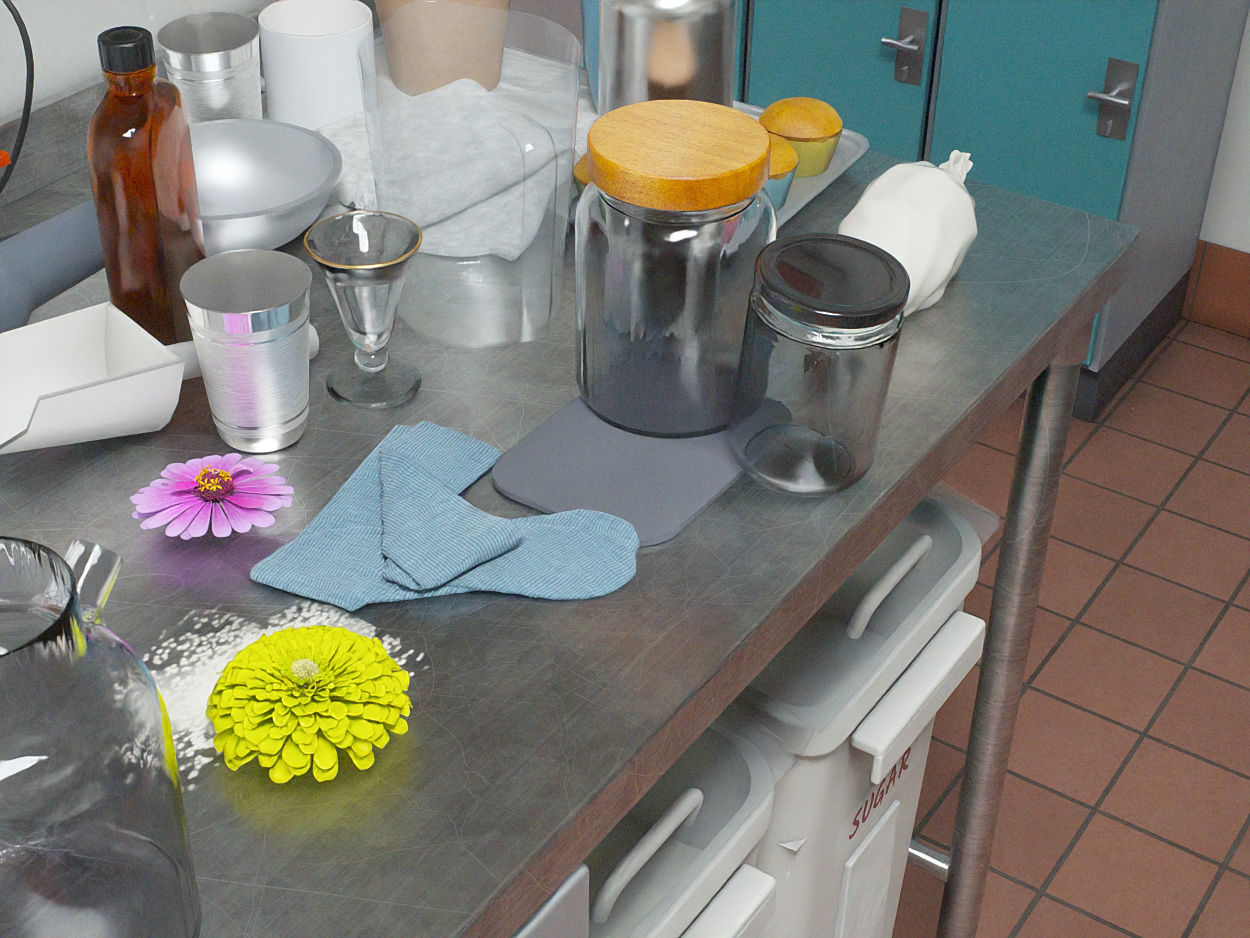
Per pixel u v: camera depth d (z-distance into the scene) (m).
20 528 1.050
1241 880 2.049
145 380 1.074
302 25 1.494
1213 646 2.374
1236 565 2.513
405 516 1.032
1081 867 2.060
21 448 1.055
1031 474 1.487
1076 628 2.398
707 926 1.216
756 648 1.004
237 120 1.369
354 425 1.141
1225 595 2.459
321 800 0.880
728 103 1.157
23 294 1.170
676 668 0.962
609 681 0.953
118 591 1.006
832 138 1.406
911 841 1.801
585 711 0.934
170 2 1.467
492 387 1.179
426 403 1.163
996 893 2.027
